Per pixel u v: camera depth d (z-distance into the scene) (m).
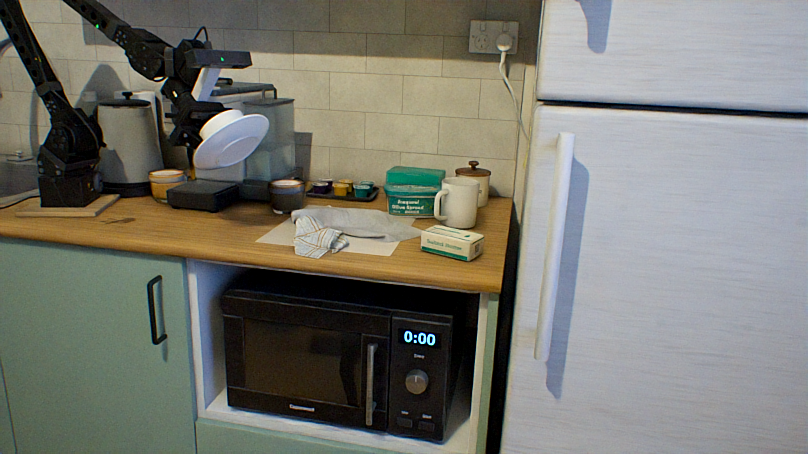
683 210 0.839
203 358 1.226
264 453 1.228
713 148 0.809
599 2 0.790
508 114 1.494
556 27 0.809
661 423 0.933
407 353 1.119
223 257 1.097
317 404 1.195
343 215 1.245
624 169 0.841
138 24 1.639
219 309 1.275
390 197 1.316
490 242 1.183
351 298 1.175
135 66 1.122
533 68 1.459
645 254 0.867
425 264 1.050
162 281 1.165
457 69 1.490
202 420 1.249
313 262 1.062
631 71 0.804
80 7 1.151
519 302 0.931
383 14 1.492
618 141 0.832
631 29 0.790
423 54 1.498
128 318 1.208
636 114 0.820
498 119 1.502
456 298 1.194
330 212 1.235
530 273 0.912
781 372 0.872
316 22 1.533
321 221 1.220
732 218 0.828
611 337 0.912
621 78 0.809
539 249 0.899
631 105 0.880
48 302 1.241
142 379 1.243
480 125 1.516
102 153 1.410
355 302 1.157
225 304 1.176
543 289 0.855
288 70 1.584
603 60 0.808
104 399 1.281
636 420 0.941
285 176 1.448
